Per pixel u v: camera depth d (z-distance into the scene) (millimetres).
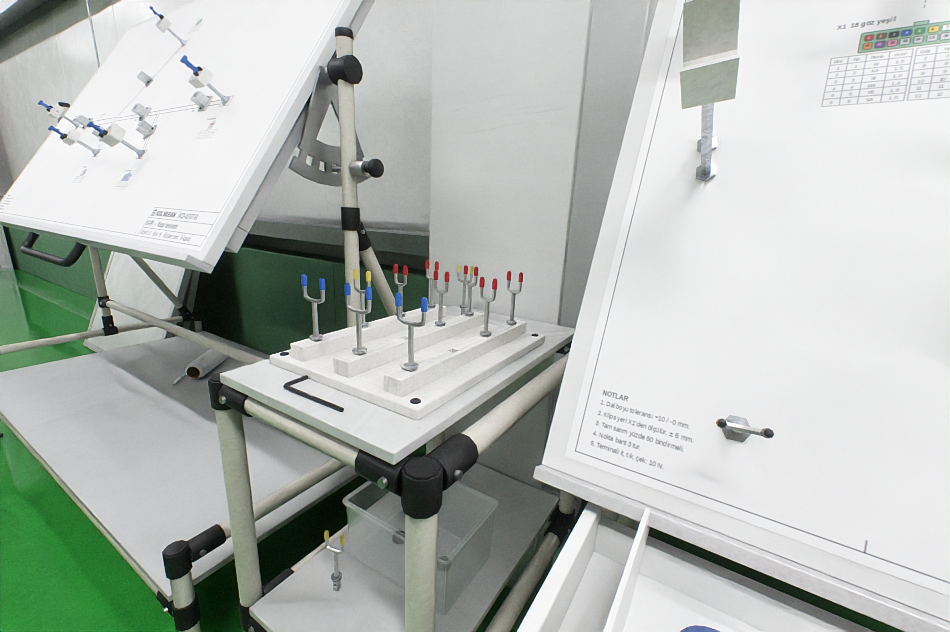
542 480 373
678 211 385
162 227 731
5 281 3753
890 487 279
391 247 1411
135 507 821
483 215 786
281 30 846
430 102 1397
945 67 317
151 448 1012
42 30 3032
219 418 491
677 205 387
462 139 778
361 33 1494
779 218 345
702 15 272
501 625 565
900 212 310
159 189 801
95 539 1025
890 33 338
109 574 933
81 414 1151
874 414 291
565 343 654
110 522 781
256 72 818
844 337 308
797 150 351
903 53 331
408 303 1474
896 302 299
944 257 293
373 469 347
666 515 327
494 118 735
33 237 1031
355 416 385
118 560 969
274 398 414
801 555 293
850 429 295
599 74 941
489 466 903
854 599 265
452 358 466
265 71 801
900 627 253
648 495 345
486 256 801
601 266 409
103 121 1152
